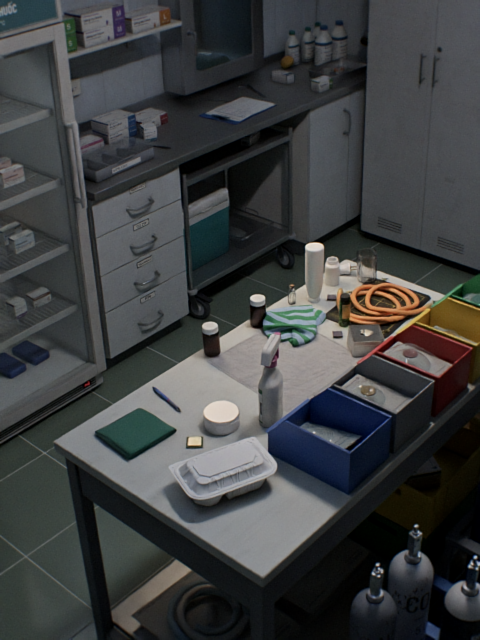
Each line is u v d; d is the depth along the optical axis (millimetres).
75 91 4100
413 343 2511
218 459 2115
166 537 2155
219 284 4793
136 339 4150
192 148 3998
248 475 2096
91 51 3770
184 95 4632
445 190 4640
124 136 4111
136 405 2431
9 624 2938
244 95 4598
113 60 4236
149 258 4031
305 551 2073
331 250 5075
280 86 4705
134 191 3822
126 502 2218
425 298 2844
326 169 4829
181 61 4377
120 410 2414
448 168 4573
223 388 2483
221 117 4319
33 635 2898
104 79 4235
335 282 2924
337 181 4945
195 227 4421
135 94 4412
